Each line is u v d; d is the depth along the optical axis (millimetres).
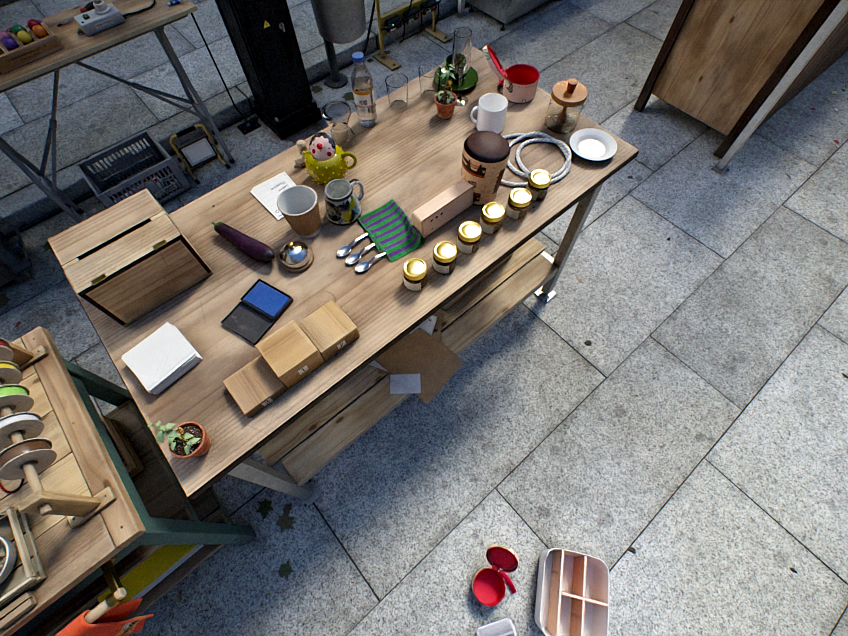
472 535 1576
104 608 895
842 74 2789
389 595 1493
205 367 993
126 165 2370
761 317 1975
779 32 1942
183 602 1495
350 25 2285
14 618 803
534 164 1279
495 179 1118
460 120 1377
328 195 1114
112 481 926
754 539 1553
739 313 1986
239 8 1980
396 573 1524
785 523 1577
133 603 1042
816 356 1880
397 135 1350
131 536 877
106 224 992
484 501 1629
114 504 904
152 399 959
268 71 2263
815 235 2188
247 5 1994
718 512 1597
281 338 941
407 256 1130
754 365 1866
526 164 1280
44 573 843
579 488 1645
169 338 992
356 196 1160
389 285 1089
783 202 2294
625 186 2367
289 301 1056
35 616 921
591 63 2891
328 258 1132
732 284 2060
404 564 1537
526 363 1888
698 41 2204
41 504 772
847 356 1877
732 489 1633
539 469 1680
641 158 2464
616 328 1961
